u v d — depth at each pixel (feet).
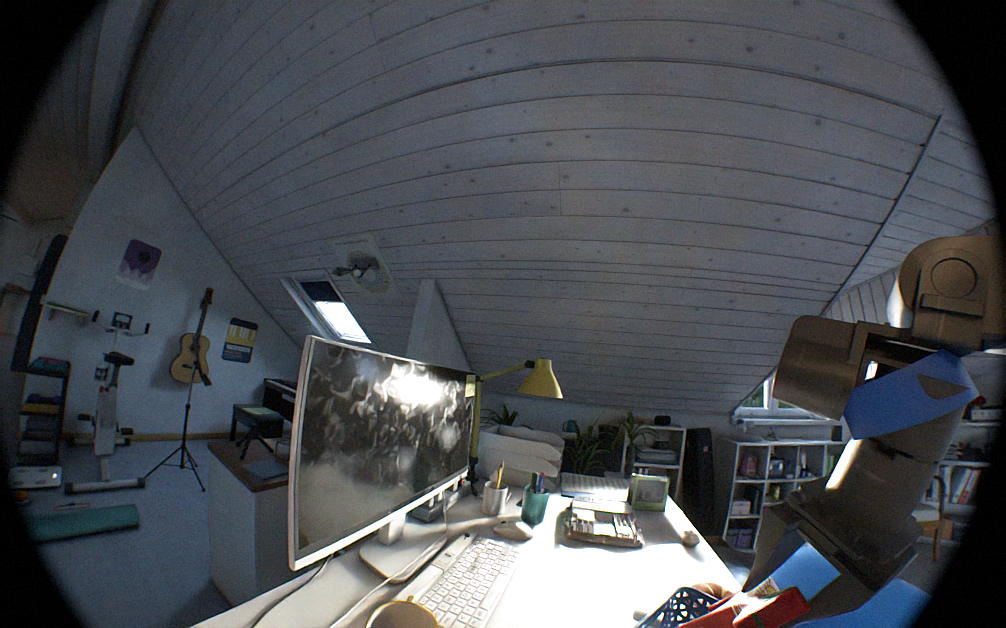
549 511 2.327
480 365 7.045
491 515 2.147
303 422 0.859
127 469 2.959
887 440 0.223
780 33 1.169
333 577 1.005
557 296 4.669
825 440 4.285
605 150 2.748
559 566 1.439
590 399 6.959
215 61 2.329
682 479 5.871
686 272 3.574
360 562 1.194
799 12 0.945
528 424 7.515
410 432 1.525
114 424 2.803
